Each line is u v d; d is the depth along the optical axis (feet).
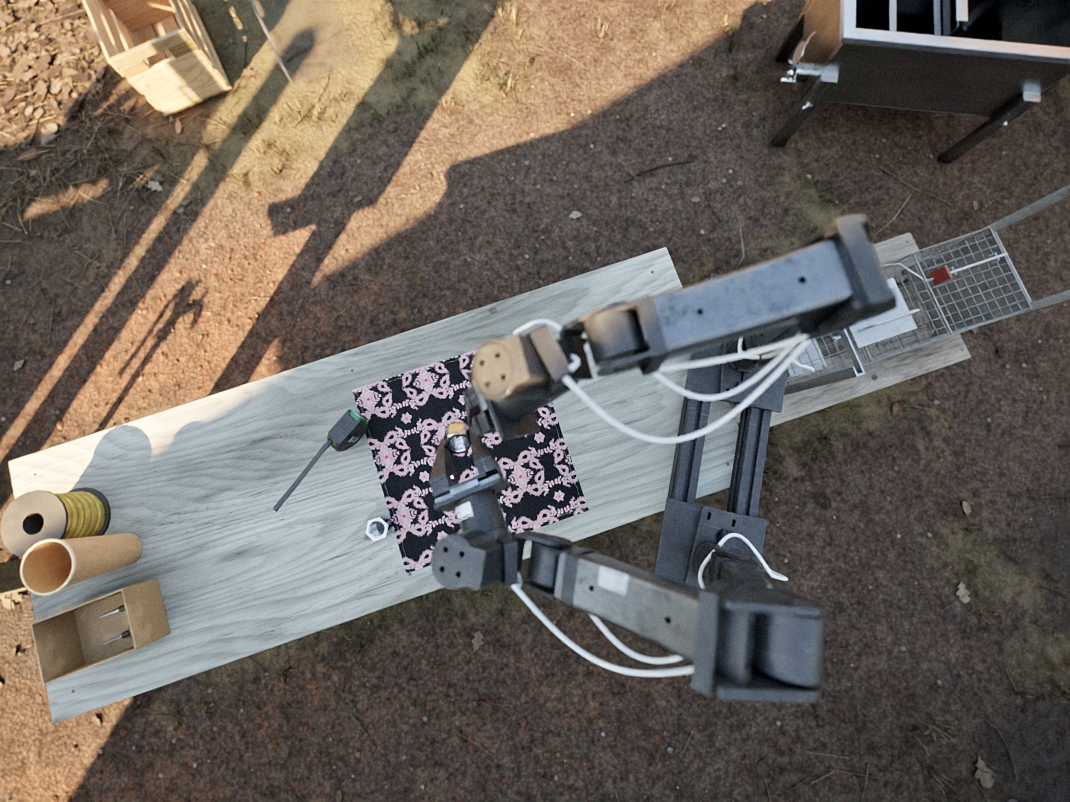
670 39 6.217
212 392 5.567
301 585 2.589
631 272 2.840
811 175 5.919
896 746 4.956
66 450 2.708
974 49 4.408
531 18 6.286
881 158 5.949
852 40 4.456
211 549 2.621
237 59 6.226
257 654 5.141
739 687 1.111
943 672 5.059
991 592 5.175
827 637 5.108
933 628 5.124
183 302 5.732
